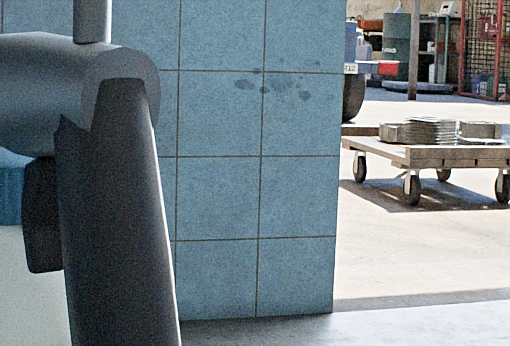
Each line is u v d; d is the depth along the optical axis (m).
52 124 0.241
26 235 0.281
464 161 2.679
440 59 10.325
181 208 1.535
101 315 0.224
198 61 1.499
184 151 1.519
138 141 0.229
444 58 10.136
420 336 1.522
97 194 0.225
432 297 1.762
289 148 1.569
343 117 5.523
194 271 1.561
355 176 3.189
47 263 0.282
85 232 0.227
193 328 1.534
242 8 1.503
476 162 2.697
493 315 1.647
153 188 0.230
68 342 0.292
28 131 0.255
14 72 0.260
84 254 0.228
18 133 0.262
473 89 8.922
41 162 0.269
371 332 1.540
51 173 0.269
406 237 2.307
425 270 1.974
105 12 0.239
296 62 1.546
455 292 1.801
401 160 2.687
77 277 0.232
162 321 0.226
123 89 0.228
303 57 1.547
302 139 1.573
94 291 0.226
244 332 1.523
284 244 1.598
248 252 1.582
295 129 1.566
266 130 1.552
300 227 1.601
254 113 1.541
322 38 1.551
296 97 1.557
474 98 8.654
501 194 2.844
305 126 1.570
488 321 1.610
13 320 0.285
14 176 0.290
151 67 0.234
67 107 0.231
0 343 0.281
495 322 1.604
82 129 0.227
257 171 1.561
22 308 0.288
